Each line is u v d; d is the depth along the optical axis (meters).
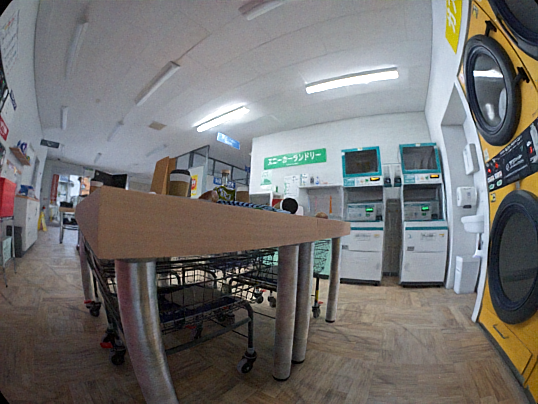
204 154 5.336
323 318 1.390
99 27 0.922
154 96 2.471
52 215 5.805
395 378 0.571
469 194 1.460
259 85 2.441
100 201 0.190
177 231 0.294
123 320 0.247
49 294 0.796
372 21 1.173
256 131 3.929
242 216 0.430
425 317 1.106
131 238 0.227
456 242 1.600
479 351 0.466
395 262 2.417
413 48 1.332
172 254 0.283
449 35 0.736
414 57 1.454
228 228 0.393
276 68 2.084
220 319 1.268
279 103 2.888
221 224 0.377
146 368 0.237
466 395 0.254
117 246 0.208
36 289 0.734
